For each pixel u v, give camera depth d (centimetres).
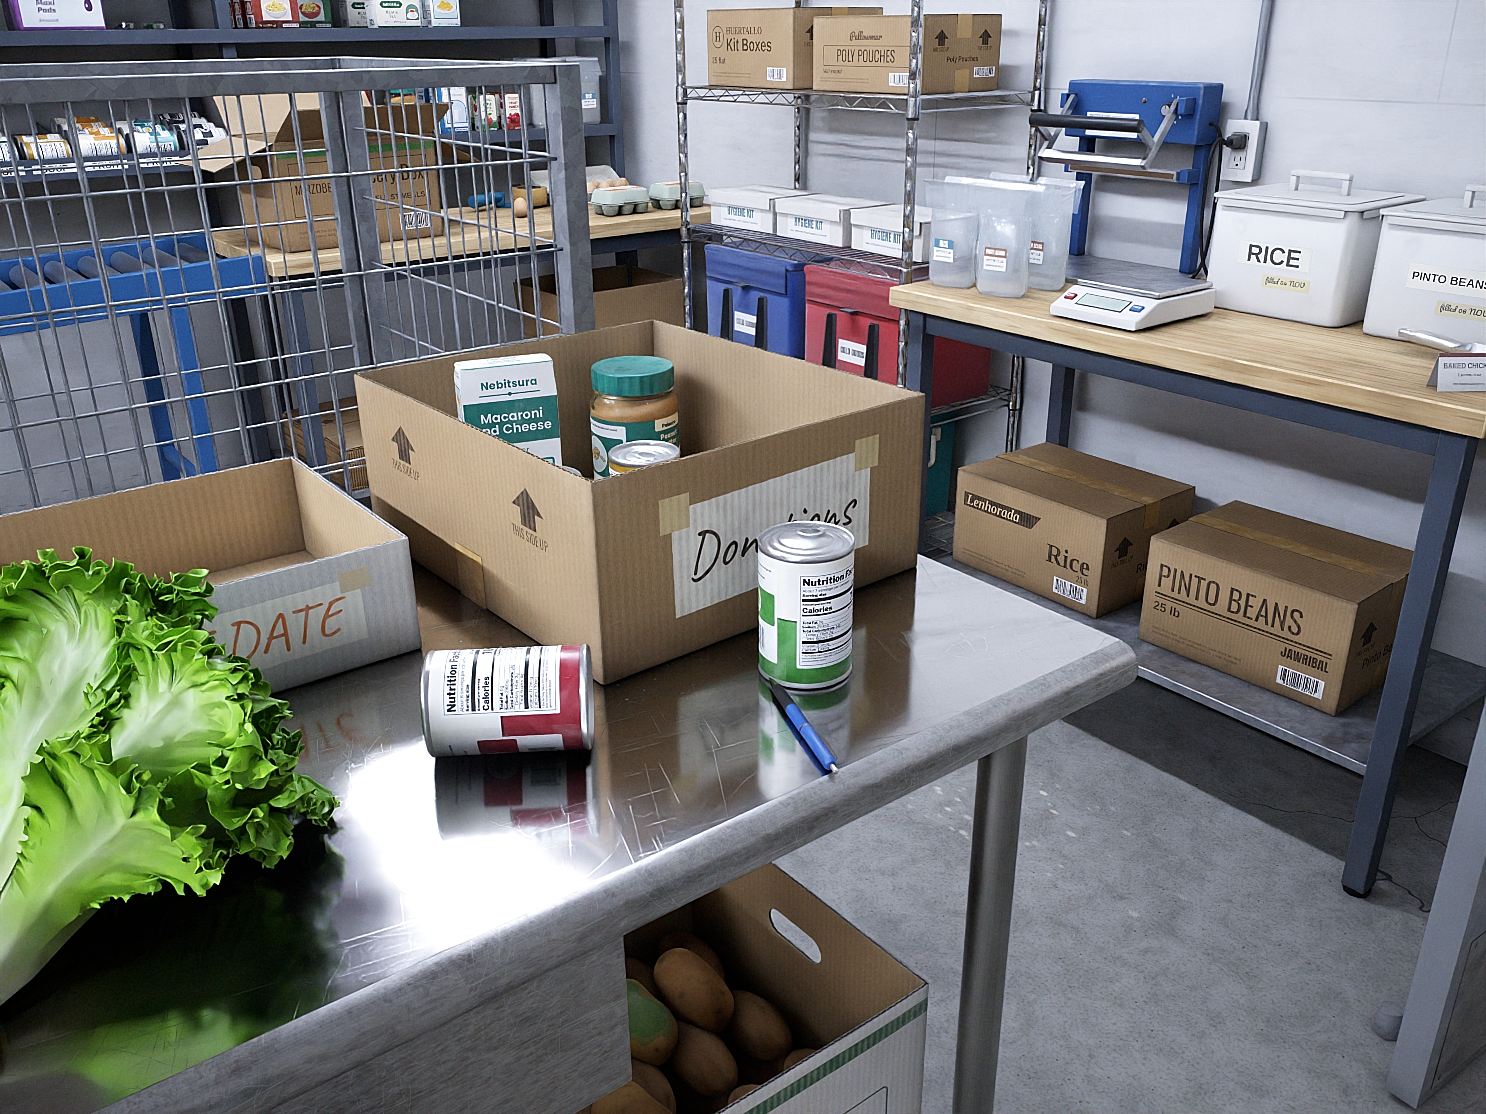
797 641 94.9
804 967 136.0
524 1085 78.0
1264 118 244.3
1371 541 231.9
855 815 85.7
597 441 131.2
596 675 97.6
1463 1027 166.3
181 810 69.7
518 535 101.8
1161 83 248.7
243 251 306.3
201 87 114.8
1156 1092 170.7
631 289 367.6
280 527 120.2
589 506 91.5
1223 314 228.4
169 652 68.8
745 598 104.4
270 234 307.2
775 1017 134.7
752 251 312.7
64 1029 64.3
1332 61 231.3
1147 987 189.4
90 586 71.7
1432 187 223.1
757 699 95.2
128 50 349.6
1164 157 263.6
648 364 131.2
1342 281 213.7
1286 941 198.5
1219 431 269.6
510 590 105.6
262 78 117.8
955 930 201.7
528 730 84.7
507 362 116.3
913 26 252.7
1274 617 219.9
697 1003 133.4
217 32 320.6
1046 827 227.3
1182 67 255.3
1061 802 234.6
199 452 297.9
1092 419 295.8
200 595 75.3
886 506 112.6
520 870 76.1
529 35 372.3
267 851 70.6
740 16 303.3
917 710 93.4
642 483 93.5
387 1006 66.4
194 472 314.1
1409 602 188.2
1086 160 253.0
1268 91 242.3
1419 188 224.9
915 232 276.7
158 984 67.3
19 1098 60.1
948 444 322.7
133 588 75.2
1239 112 248.0
